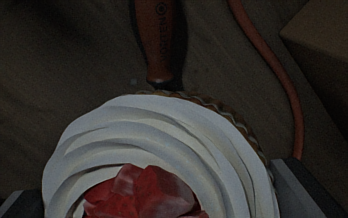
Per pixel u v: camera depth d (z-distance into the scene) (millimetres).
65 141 114
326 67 299
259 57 322
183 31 286
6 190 274
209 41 298
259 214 108
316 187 104
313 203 96
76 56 261
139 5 244
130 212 103
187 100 116
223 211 105
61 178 115
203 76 307
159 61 263
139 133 107
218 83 315
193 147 105
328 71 302
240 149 109
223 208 103
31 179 279
